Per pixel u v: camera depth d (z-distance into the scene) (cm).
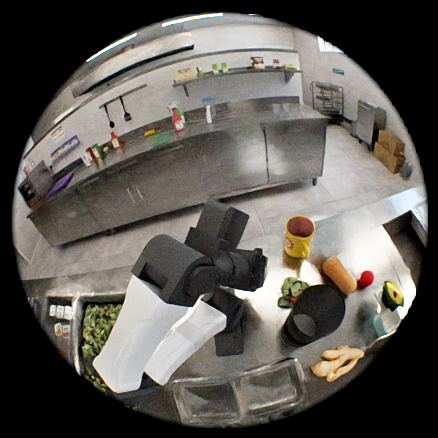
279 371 33.7
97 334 50.7
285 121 140.2
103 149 182.0
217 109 177.8
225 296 37.7
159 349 26.3
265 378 33.1
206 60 136.9
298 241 49.6
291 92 169.7
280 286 50.7
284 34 291.8
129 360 15.9
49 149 154.8
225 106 176.3
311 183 208.2
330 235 58.1
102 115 154.8
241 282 33.6
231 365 37.5
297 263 54.4
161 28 211.6
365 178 197.6
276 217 183.5
